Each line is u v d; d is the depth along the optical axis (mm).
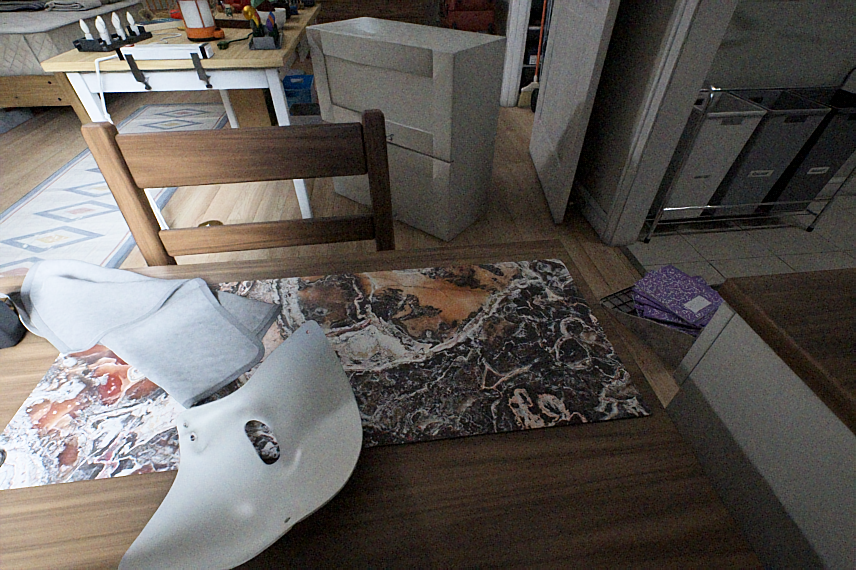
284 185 2201
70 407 331
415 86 1462
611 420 328
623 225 1717
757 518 381
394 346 383
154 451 304
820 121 1533
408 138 1611
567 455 305
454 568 250
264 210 2002
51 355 374
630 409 334
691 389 455
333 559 254
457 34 1527
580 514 274
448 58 1314
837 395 298
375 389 347
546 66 2161
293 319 409
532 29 3175
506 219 1955
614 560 254
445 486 288
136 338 377
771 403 357
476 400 339
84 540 260
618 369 365
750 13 1508
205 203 2049
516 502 280
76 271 456
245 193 2130
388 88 1544
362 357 373
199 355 369
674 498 283
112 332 379
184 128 2815
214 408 312
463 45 1376
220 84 1382
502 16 3052
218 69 1352
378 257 491
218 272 467
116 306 414
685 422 469
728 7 1200
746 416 384
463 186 1706
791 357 331
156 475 292
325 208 2020
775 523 362
